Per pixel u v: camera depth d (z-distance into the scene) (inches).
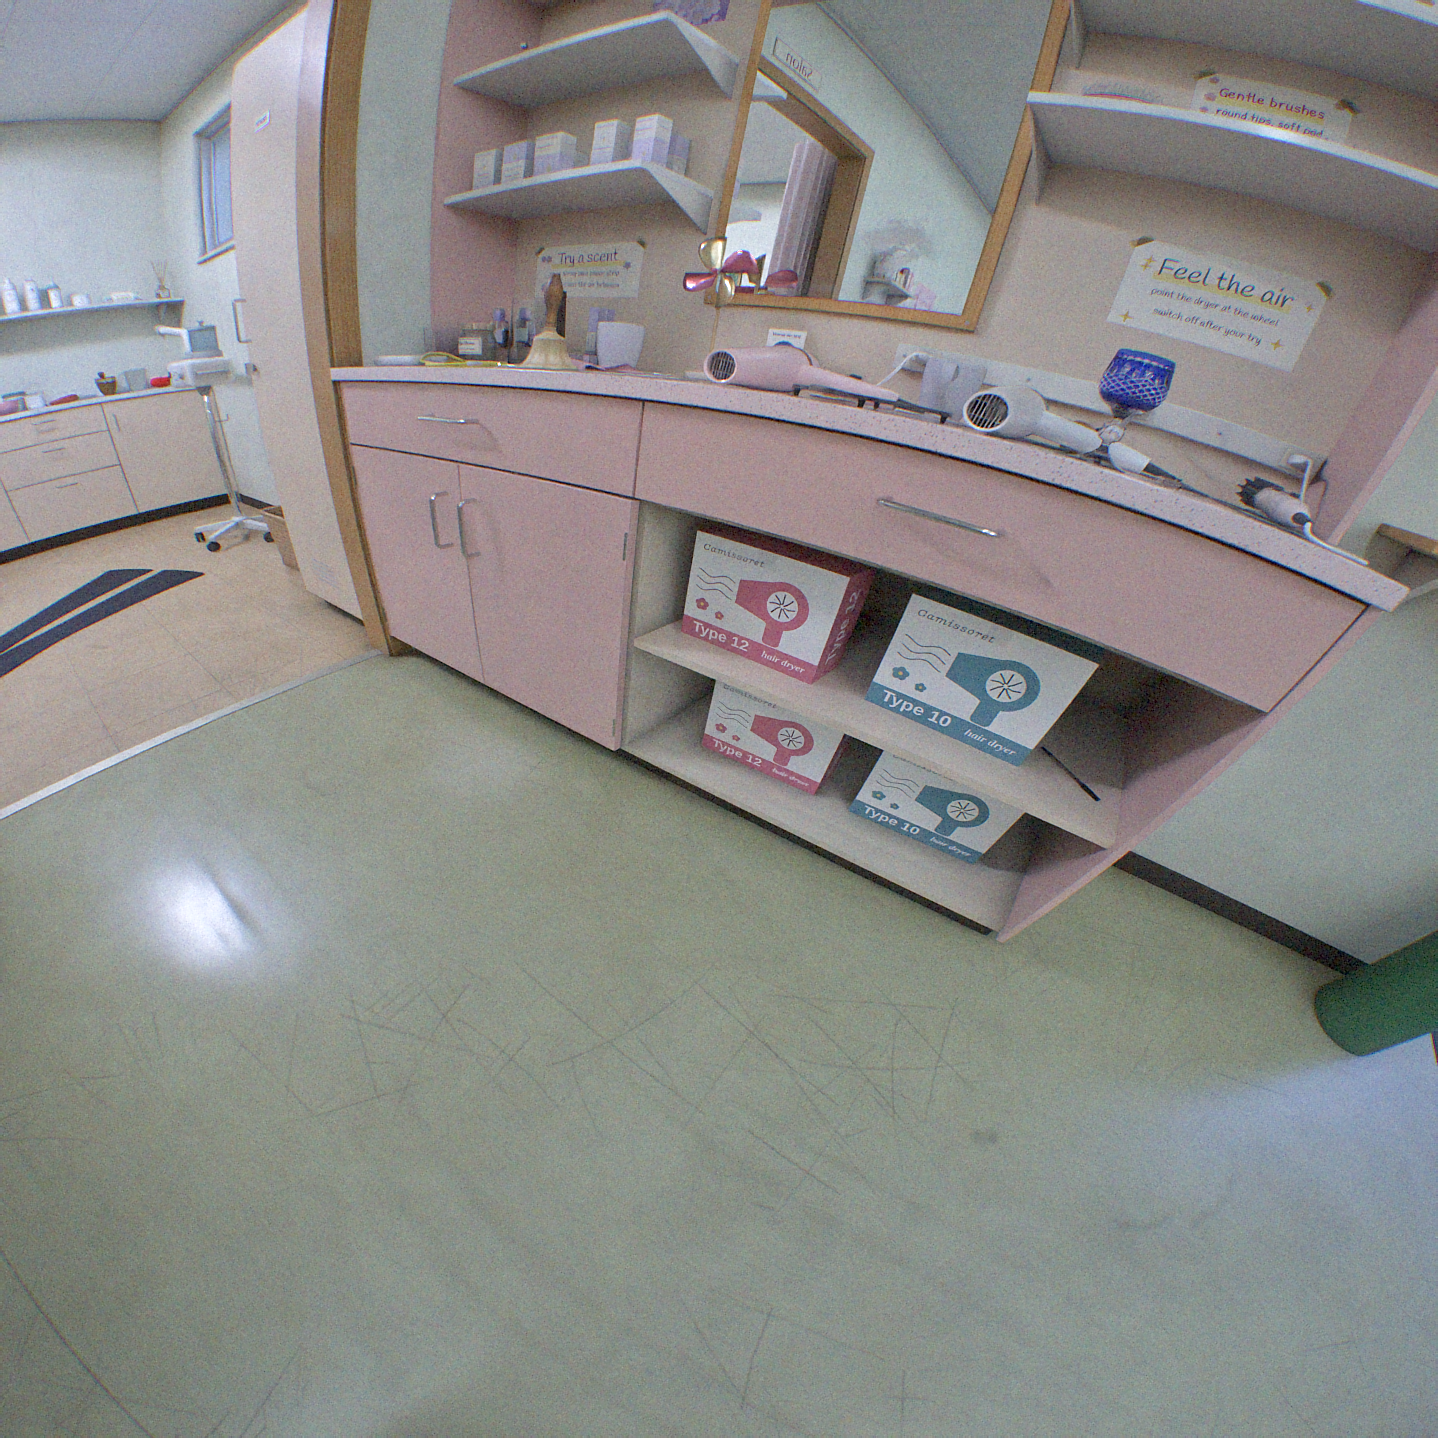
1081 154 15.73
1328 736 28.35
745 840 41.57
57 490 69.26
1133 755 30.53
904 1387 13.90
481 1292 16.45
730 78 19.74
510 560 36.33
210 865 32.37
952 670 28.46
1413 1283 12.94
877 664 36.97
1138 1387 12.37
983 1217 21.11
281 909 30.96
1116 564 17.86
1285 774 31.35
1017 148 17.39
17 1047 19.24
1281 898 35.74
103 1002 23.12
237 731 43.45
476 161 26.55
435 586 43.54
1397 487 19.05
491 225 32.83
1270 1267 16.67
